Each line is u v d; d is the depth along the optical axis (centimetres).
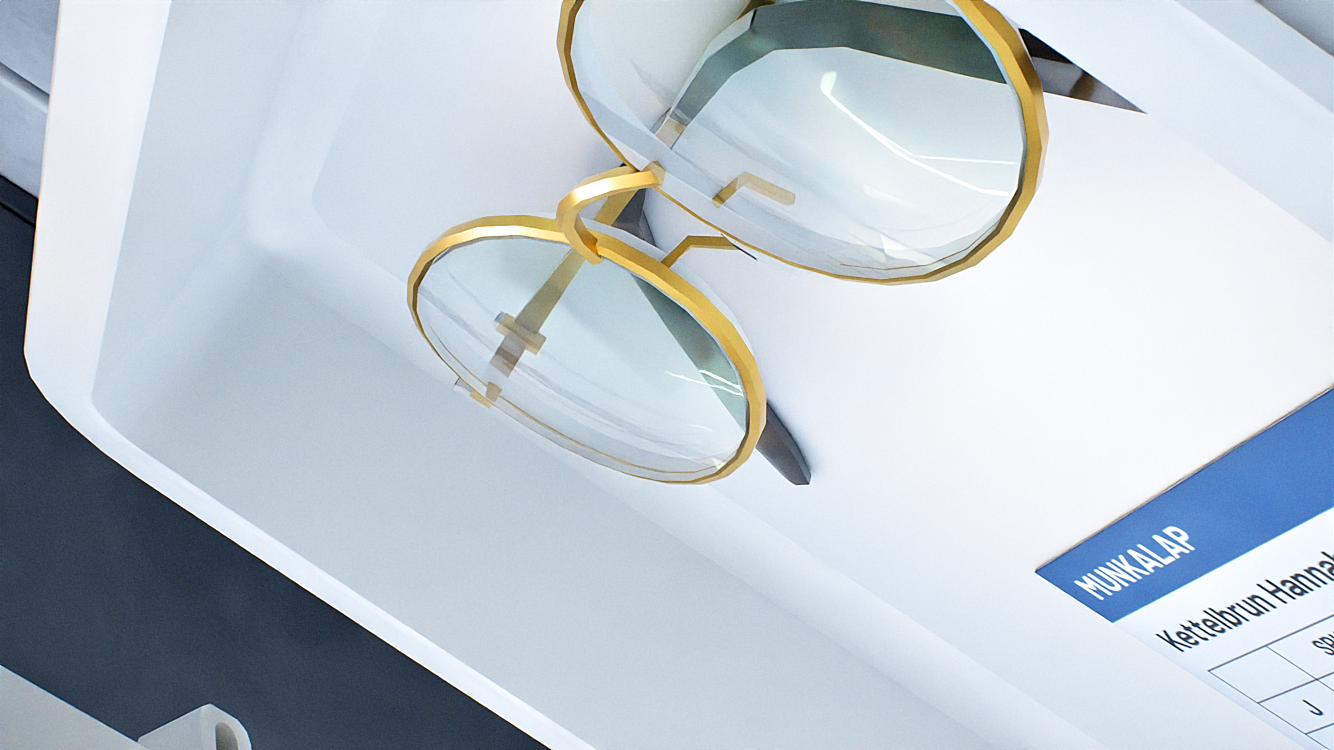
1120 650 30.1
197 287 31.8
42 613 36.4
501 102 26.6
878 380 27.4
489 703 32.5
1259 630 27.5
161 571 37.1
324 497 31.9
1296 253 21.2
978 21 18.2
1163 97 13.8
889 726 33.0
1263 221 21.0
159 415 31.6
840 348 27.3
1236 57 13.3
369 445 32.2
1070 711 32.6
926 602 32.0
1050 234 23.0
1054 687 32.2
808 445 29.9
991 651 32.3
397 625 31.8
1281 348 22.6
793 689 32.8
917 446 28.3
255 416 32.0
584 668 32.2
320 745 36.9
